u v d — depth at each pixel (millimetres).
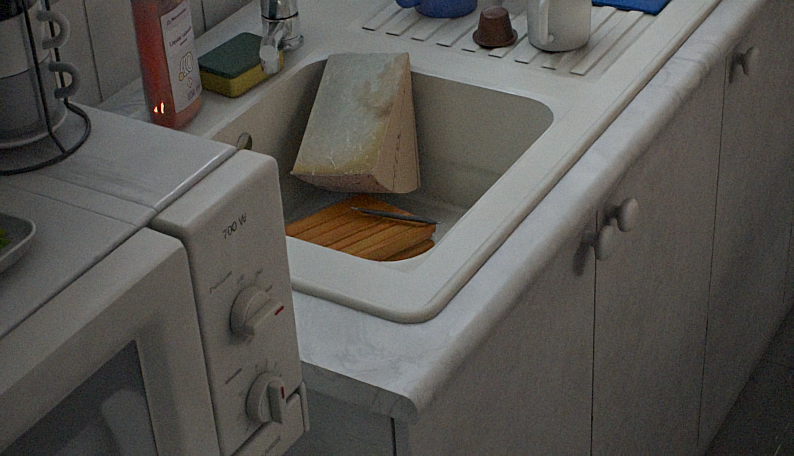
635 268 1724
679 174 1786
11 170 1095
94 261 996
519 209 1451
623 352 1762
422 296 1346
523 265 1386
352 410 1306
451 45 1784
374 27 1833
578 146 1547
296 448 1378
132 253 999
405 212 1783
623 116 1611
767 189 2190
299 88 1756
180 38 1596
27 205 1058
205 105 1681
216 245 1052
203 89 1714
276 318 1149
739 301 2205
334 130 1701
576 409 1661
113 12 1672
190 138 1126
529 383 1510
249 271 1099
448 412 1346
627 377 1801
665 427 2012
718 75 1830
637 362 1822
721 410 2445
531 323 1474
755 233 2190
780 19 2026
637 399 1862
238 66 1687
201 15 1818
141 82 1741
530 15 1741
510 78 1692
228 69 1682
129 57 1717
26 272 986
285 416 1152
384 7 1886
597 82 1672
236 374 1118
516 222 1439
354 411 1305
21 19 1062
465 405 1377
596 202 1492
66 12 1604
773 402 2510
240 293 1092
